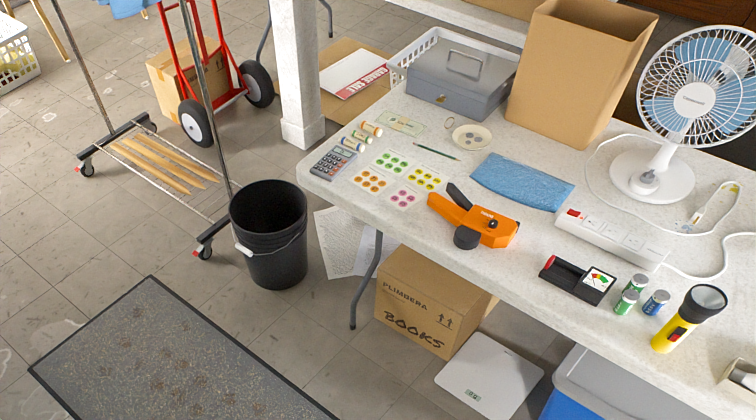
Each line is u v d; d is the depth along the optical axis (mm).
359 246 2329
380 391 1952
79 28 3499
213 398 1977
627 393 1456
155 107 2978
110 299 2271
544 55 1363
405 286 1827
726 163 1408
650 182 1335
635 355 1129
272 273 2122
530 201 1379
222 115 2897
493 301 2022
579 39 1282
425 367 1991
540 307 1213
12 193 2677
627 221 1327
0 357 2151
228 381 2011
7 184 2717
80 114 2993
